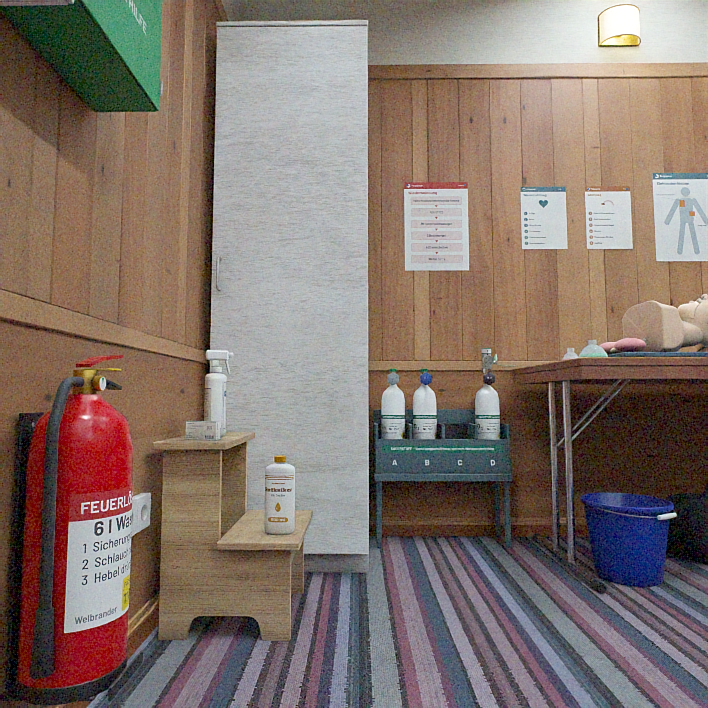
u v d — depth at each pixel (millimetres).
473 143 2560
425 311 2497
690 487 2418
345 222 1938
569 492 1946
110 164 1211
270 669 1228
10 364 861
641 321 1915
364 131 1965
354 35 1996
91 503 824
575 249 2512
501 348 2479
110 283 1210
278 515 1443
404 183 2546
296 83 1983
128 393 1305
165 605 1381
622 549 1769
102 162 1173
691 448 2432
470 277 2508
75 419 836
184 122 1729
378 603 1621
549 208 2527
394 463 2245
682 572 1907
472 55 2596
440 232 2524
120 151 1262
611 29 2530
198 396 1879
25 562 820
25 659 801
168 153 1582
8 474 856
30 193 917
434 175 2549
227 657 1285
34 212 926
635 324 1956
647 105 2565
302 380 1894
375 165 2557
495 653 1305
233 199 1950
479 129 2565
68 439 823
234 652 1310
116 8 916
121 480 867
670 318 1785
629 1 2608
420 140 2564
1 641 839
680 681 1177
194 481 1406
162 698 1110
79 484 818
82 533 815
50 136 974
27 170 906
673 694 1125
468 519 2409
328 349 1902
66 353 1027
